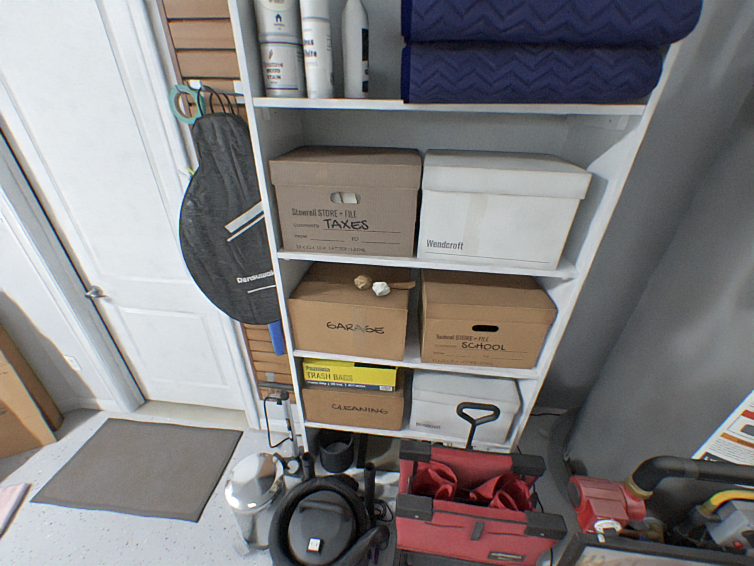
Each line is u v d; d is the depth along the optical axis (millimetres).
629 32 539
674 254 902
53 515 1621
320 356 1175
